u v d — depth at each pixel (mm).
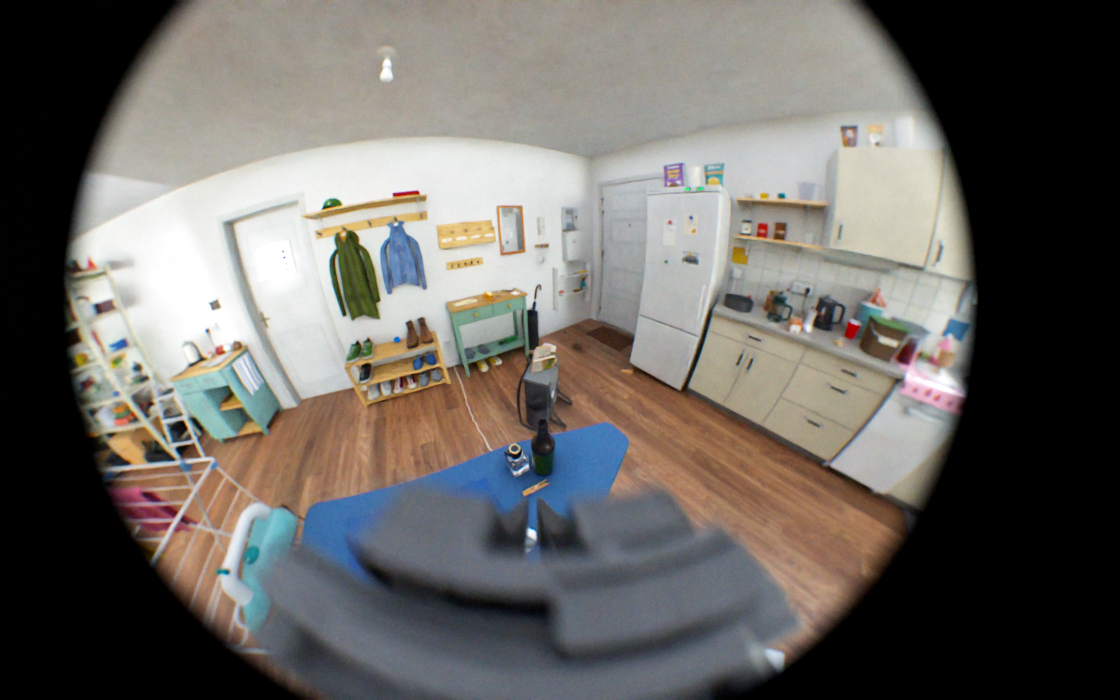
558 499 364
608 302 2881
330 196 1252
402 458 1138
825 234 554
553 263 2613
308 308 1436
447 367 2246
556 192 2354
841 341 449
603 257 2781
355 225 1429
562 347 2532
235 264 903
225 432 686
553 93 1048
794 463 526
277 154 857
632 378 1831
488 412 1617
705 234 1082
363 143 1251
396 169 1476
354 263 1434
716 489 671
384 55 500
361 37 370
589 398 1677
